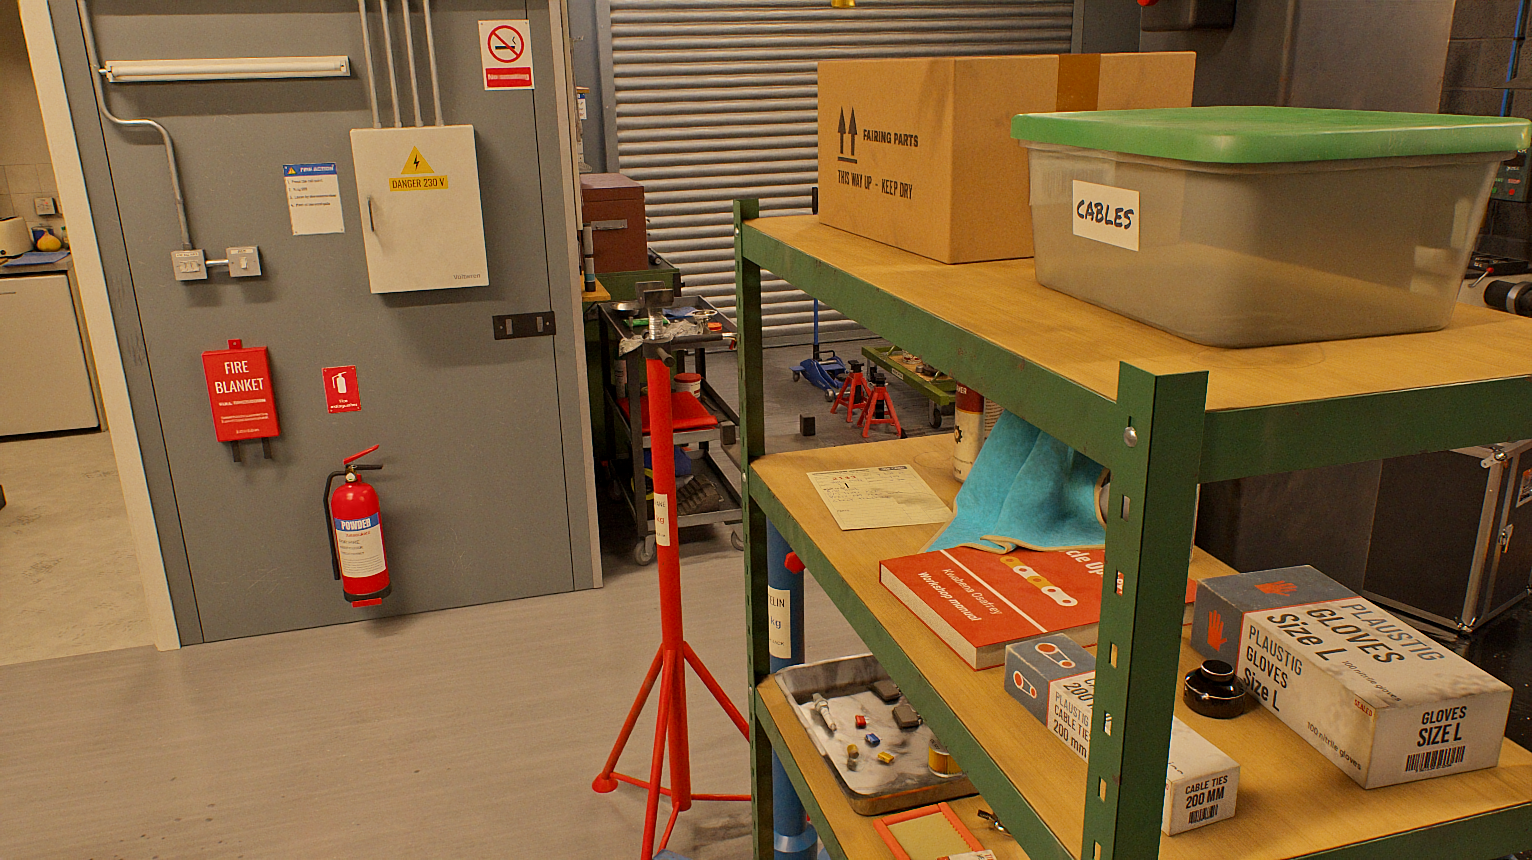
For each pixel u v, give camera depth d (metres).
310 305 3.517
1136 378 0.659
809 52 6.933
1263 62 1.316
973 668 1.050
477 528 3.877
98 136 3.228
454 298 3.628
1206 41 1.408
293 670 3.559
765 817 1.836
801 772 1.513
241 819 2.852
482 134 3.504
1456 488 3.521
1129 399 0.669
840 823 1.406
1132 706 0.710
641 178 6.889
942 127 1.123
